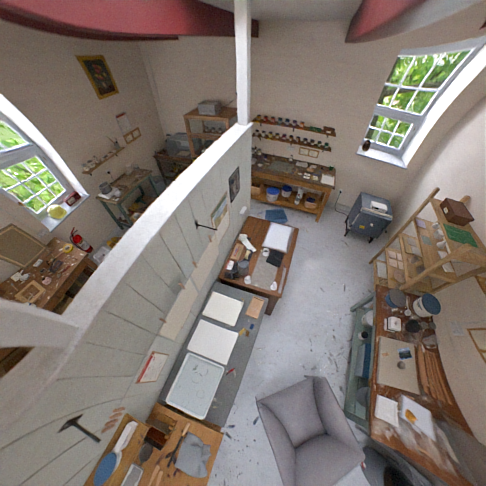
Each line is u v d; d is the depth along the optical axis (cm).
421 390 132.6
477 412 119.8
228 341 161.2
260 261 212.2
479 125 174.2
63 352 52.6
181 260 119.5
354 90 218.8
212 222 149.7
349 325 245.8
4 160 184.0
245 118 156.8
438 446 115.0
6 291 177.9
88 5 62.7
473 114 184.4
